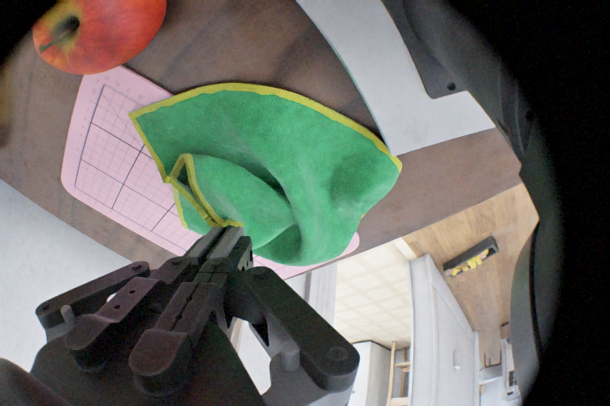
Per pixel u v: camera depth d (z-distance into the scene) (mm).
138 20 79
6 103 156
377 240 243
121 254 365
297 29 112
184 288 92
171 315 79
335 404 66
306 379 69
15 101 156
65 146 205
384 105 122
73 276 341
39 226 322
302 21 107
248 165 193
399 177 179
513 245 1221
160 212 262
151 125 174
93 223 310
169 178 148
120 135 187
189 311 81
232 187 193
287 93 144
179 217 251
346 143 164
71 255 347
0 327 238
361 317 2459
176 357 62
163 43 126
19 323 262
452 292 1826
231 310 113
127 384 62
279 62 131
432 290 1374
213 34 120
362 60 105
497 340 2723
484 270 1506
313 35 113
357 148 163
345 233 216
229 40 123
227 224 158
